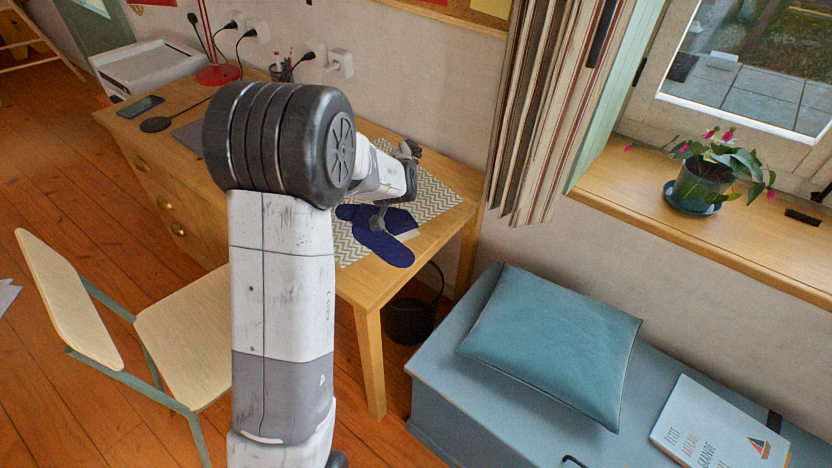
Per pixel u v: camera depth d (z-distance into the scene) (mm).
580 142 908
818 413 1055
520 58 815
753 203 1085
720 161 948
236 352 368
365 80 1396
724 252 962
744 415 990
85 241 2020
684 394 1023
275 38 1570
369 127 1417
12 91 3029
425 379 1057
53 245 1998
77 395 1499
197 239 1609
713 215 1050
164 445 1388
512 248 1412
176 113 1457
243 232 338
